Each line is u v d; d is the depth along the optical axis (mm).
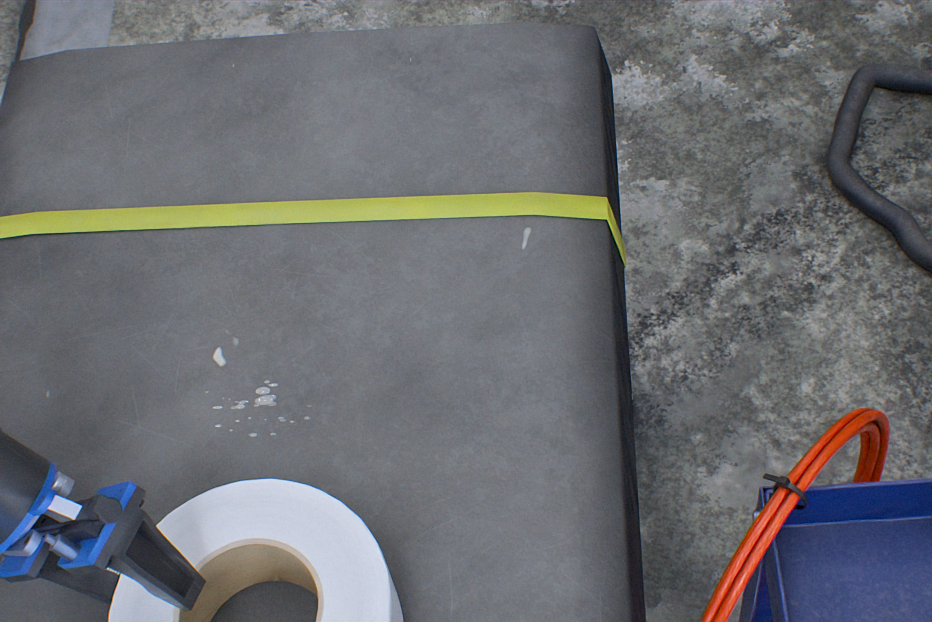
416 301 947
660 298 1844
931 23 2048
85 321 966
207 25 2191
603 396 907
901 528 975
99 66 1092
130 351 948
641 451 1729
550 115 1028
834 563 966
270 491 821
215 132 1047
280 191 1014
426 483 877
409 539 857
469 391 909
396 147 1023
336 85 1060
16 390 941
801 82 2013
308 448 898
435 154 1016
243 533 809
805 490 918
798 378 1761
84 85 1083
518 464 878
